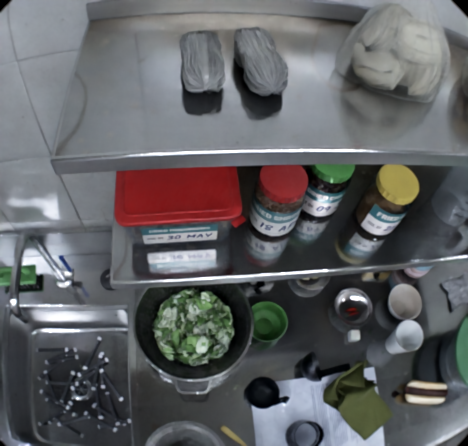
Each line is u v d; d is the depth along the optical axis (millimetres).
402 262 702
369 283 1105
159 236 641
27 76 562
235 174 639
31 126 664
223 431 875
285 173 621
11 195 838
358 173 794
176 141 384
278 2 497
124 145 378
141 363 952
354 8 506
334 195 663
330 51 481
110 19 488
